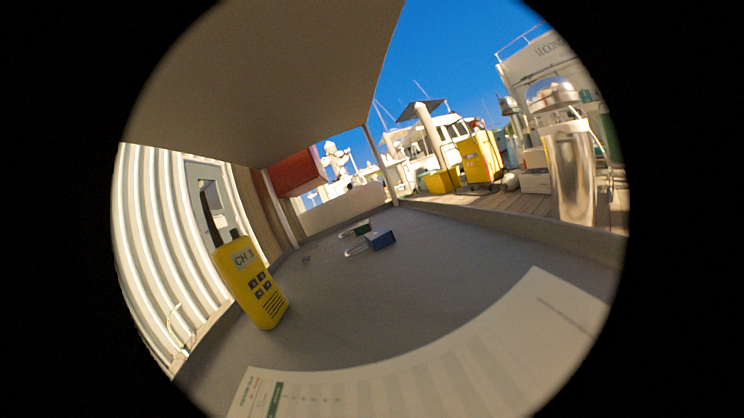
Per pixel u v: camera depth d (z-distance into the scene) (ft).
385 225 1.224
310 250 1.394
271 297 0.481
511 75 5.453
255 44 0.228
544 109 1.268
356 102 1.107
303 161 1.854
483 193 5.108
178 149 0.361
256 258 0.498
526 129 4.024
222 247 0.360
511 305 0.200
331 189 7.235
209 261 3.567
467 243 0.516
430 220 0.919
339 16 0.260
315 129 1.300
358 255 0.862
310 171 1.885
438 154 11.466
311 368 0.235
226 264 0.355
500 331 0.166
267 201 1.669
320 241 1.603
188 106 0.232
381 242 0.824
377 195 3.141
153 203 1.358
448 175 7.887
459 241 0.557
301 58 0.442
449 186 8.019
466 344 0.187
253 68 0.344
